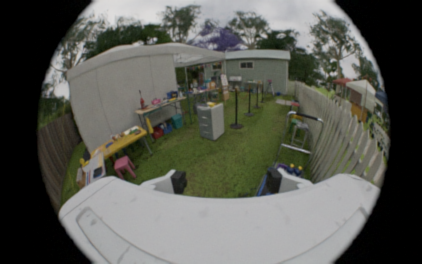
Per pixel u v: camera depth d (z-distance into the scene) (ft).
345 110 1.513
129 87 6.425
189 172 4.870
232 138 7.175
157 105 7.225
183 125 9.582
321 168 2.600
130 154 6.213
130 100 6.818
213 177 4.570
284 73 17.182
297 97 14.657
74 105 2.829
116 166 3.815
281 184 0.246
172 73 9.243
